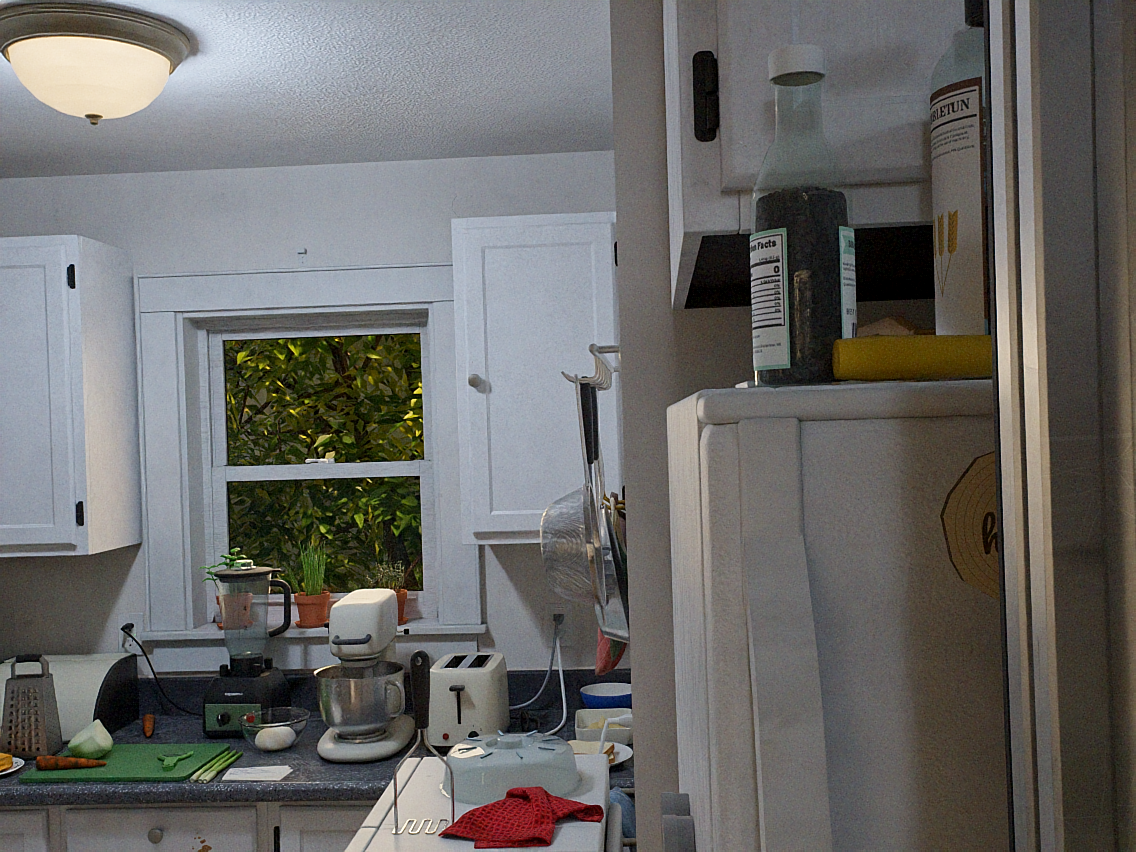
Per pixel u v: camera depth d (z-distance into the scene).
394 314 3.222
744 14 0.770
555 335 2.772
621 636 1.919
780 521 0.525
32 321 2.871
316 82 2.399
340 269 3.104
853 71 0.770
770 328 0.686
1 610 3.210
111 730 2.981
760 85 0.769
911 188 0.782
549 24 2.096
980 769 0.526
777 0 0.768
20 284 2.872
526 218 2.790
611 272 2.756
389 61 2.277
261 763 2.671
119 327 3.080
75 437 2.880
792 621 0.502
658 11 1.351
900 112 0.763
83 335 2.886
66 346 2.862
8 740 2.776
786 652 0.495
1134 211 0.300
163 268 3.168
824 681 0.530
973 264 0.690
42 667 2.812
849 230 0.687
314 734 2.908
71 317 2.878
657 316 1.353
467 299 2.782
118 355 3.069
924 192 0.782
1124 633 0.306
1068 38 0.297
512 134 2.872
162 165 3.093
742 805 0.533
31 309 2.871
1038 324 0.300
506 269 2.780
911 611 0.528
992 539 0.518
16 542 2.872
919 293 1.311
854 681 0.529
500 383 2.783
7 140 2.799
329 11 1.999
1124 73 0.304
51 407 2.863
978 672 0.526
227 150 2.949
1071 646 0.298
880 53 0.769
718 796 0.542
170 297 3.147
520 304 2.778
